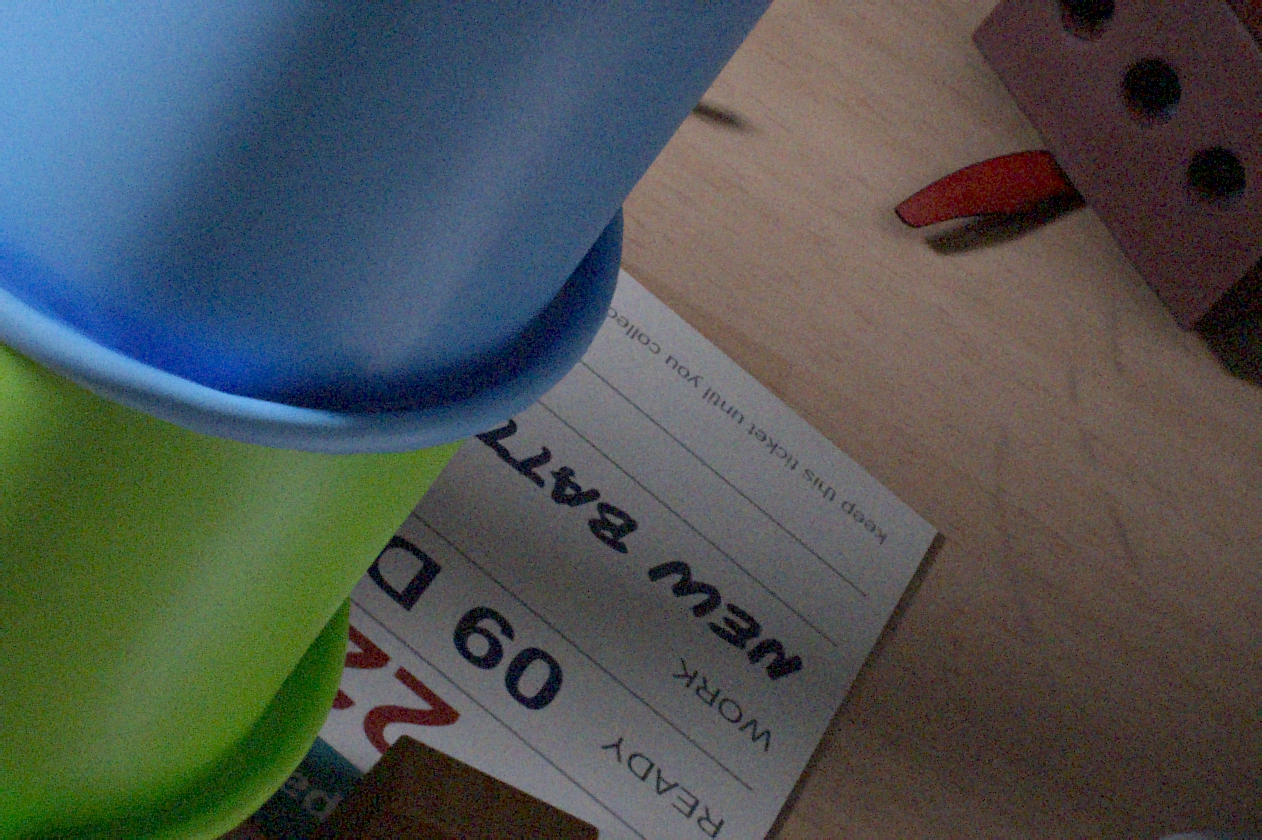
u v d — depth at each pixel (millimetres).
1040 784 546
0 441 297
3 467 299
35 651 316
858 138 632
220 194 278
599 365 549
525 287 303
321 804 460
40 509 302
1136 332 643
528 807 432
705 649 521
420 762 427
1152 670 581
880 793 524
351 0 264
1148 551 602
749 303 583
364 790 431
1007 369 613
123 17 270
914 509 572
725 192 599
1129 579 594
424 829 423
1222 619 601
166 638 320
